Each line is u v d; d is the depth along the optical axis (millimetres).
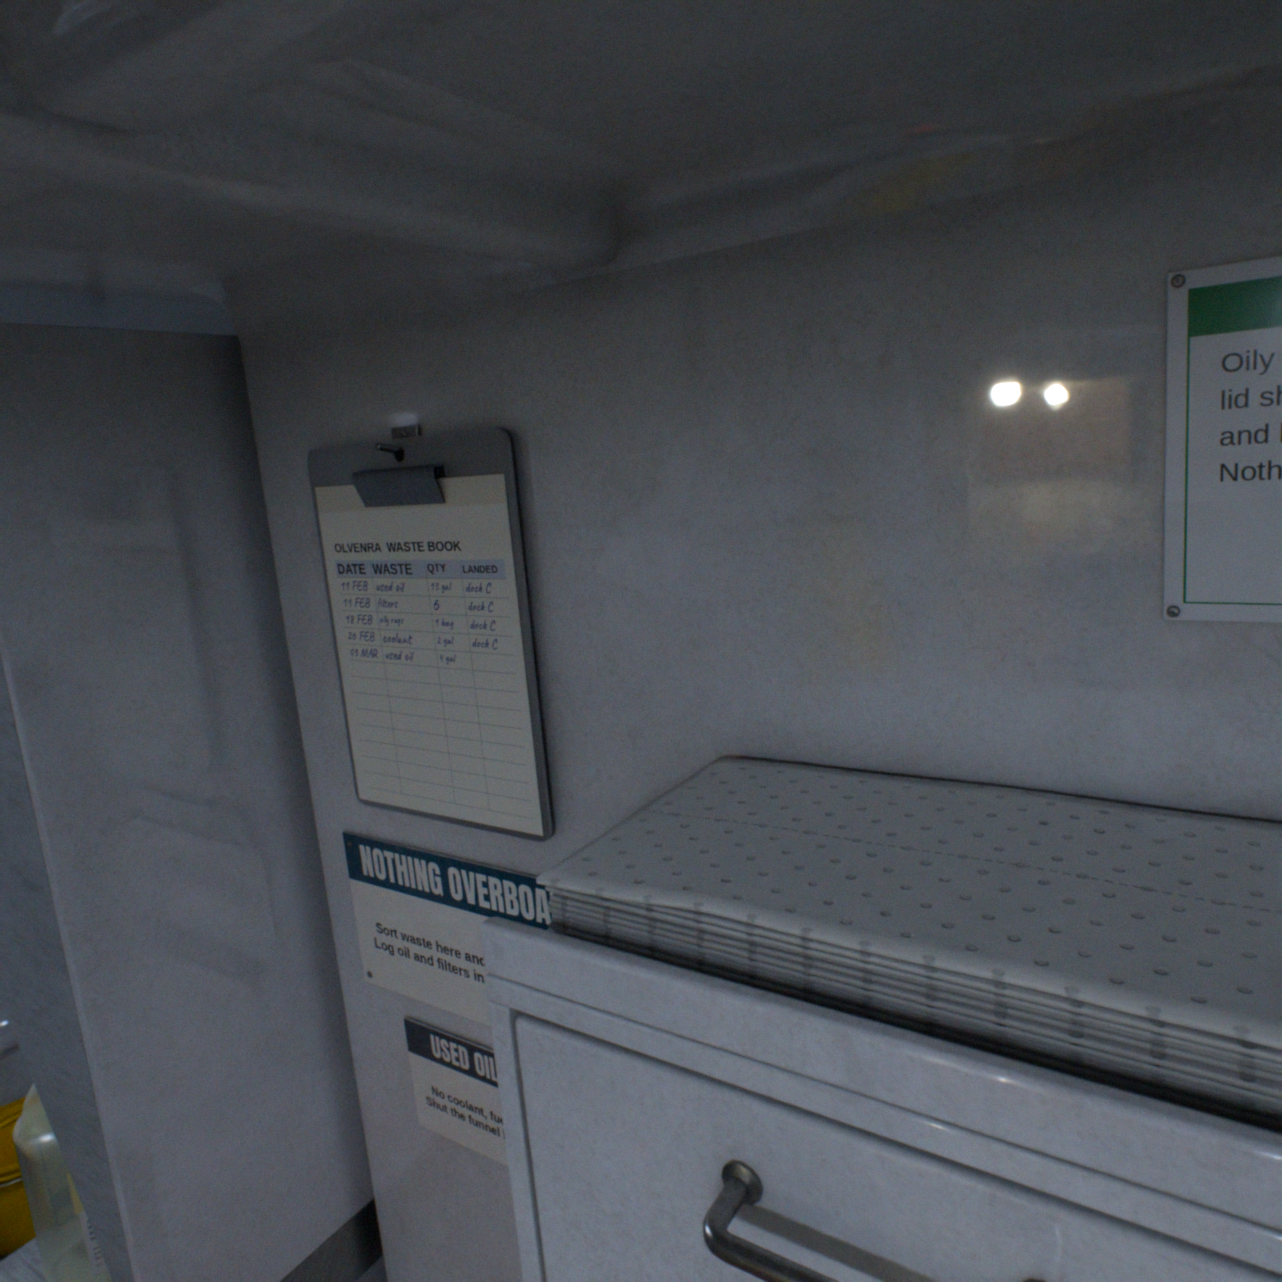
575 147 495
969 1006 354
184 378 813
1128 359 458
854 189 510
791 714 599
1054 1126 312
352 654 806
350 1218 990
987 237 482
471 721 741
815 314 539
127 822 783
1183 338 441
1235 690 461
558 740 714
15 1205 2210
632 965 406
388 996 901
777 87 440
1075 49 416
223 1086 863
